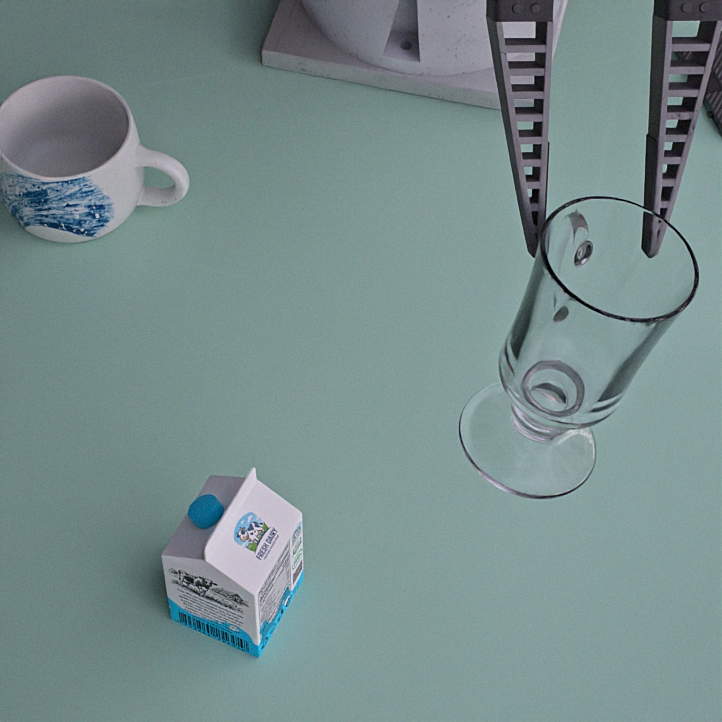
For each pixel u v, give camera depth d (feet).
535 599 3.884
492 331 4.263
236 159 4.526
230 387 4.157
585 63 4.737
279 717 3.721
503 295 4.321
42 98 4.377
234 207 4.443
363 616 3.851
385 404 4.144
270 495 3.651
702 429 4.131
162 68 4.685
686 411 4.157
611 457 4.084
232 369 4.184
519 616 3.861
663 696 3.771
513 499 4.017
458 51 4.564
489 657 3.808
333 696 3.750
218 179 4.490
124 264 4.339
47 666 3.768
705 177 4.538
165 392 4.144
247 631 3.710
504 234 4.421
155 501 3.988
